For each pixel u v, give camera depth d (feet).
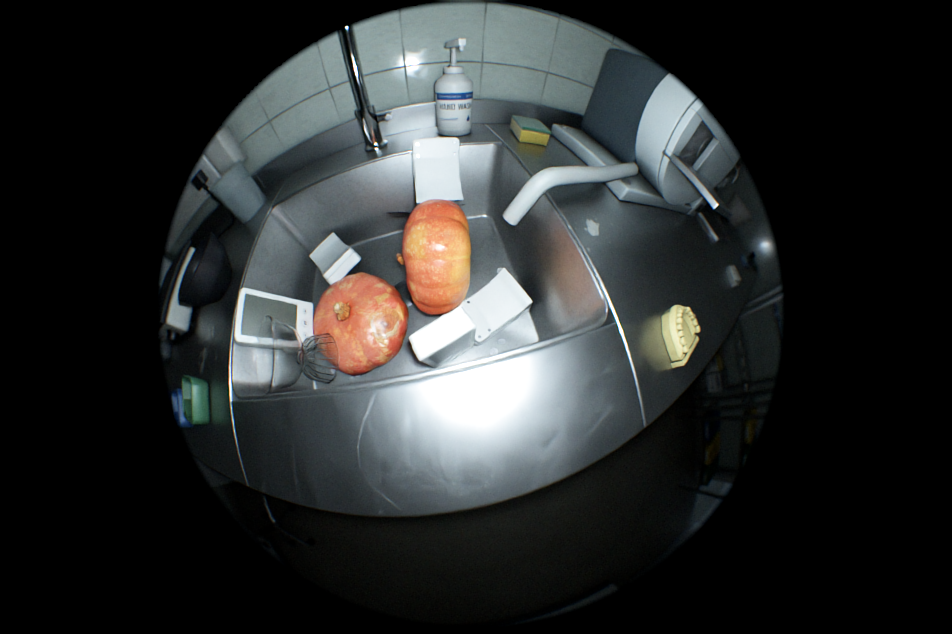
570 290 0.749
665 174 0.516
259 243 0.657
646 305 0.563
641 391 0.460
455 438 0.422
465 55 0.507
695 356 0.498
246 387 0.469
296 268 1.023
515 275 1.306
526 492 0.371
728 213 0.324
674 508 1.815
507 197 1.090
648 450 2.689
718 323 0.561
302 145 0.710
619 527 1.990
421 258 0.736
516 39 0.386
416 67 0.538
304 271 1.119
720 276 0.701
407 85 0.648
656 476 2.397
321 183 0.787
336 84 0.457
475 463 0.401
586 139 0.879
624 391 0.462
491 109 0.913
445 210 0.753
